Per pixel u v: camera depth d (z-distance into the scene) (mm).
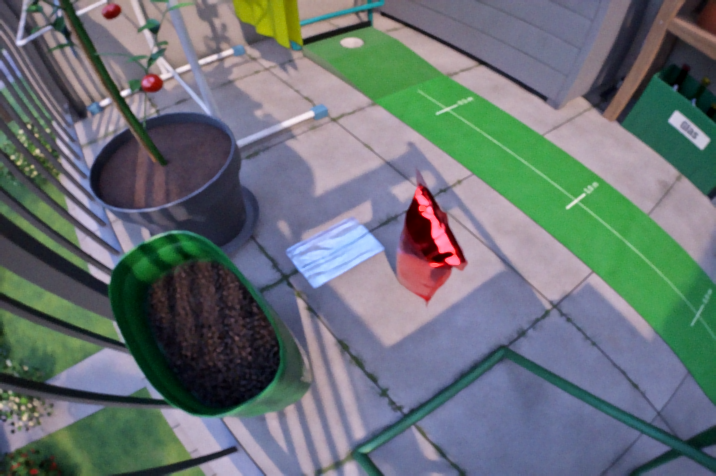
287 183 916
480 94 1127
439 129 1021
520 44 1027
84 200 894
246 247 815
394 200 886
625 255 793
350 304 742
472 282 767
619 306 727
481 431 599
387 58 1184
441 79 1161
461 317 725
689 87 930
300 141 999
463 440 591
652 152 1004
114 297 416
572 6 788
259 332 475
